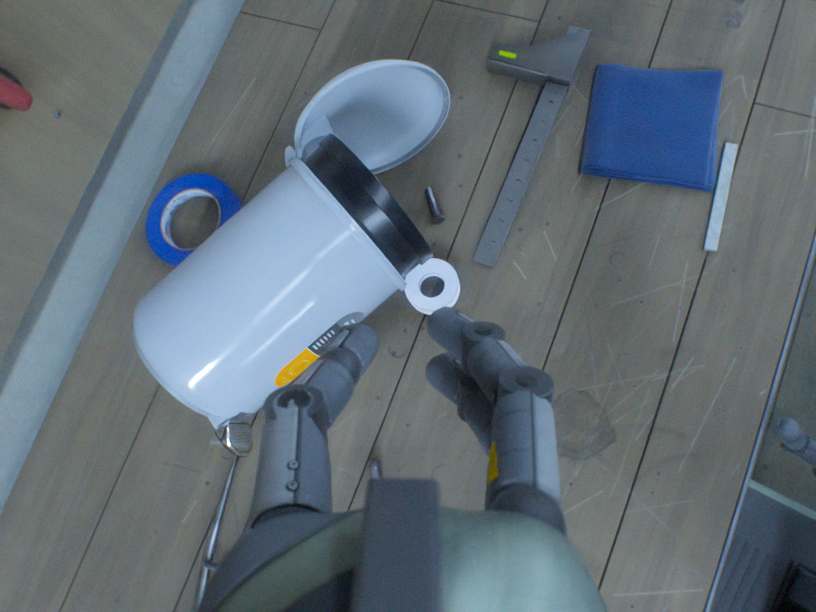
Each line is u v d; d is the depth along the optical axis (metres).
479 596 0.095
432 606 0.079
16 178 0.491
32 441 0.655
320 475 0.148
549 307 0.562
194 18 0.668
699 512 0.499
